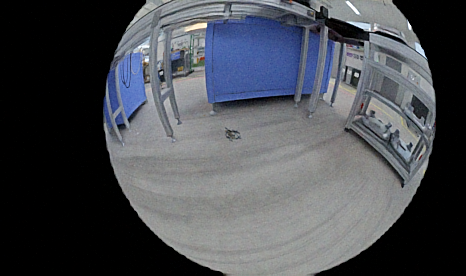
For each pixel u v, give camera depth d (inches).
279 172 19.44
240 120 33.83
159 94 15.67
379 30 11.68
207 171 17.30
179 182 12.97
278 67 37.24
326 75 48.48
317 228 8.75
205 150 21.82
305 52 34.81
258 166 20.37
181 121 29.59
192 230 5.72
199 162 18.62
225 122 32.17
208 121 31.63
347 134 30.58
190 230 5.52
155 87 13.76
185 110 35.94
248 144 25.47
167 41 15.09
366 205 9.28
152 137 19.72
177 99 44.63
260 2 14.60
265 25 27.42
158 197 7.39
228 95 34.46
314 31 31.79
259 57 32.88
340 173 18.30
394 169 13.44
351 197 12.49
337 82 43.48
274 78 38.78
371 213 6.79
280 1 15.46
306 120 36.69
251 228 9.35
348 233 5.49
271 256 4.58
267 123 33.63
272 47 32.68
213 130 28.31
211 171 17.54
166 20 10.85
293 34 32.57
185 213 8.10
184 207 9.05
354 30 20.25
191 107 38.40
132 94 21.39
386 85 113.89
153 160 13.89
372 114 30.34
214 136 26.33
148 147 16.08
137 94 26.58
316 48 38.92
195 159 18.99
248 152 23.33
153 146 17.28
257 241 7.26
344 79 128.19
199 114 34.53
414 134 25.62
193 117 32.52
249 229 9.14
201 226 7.27
